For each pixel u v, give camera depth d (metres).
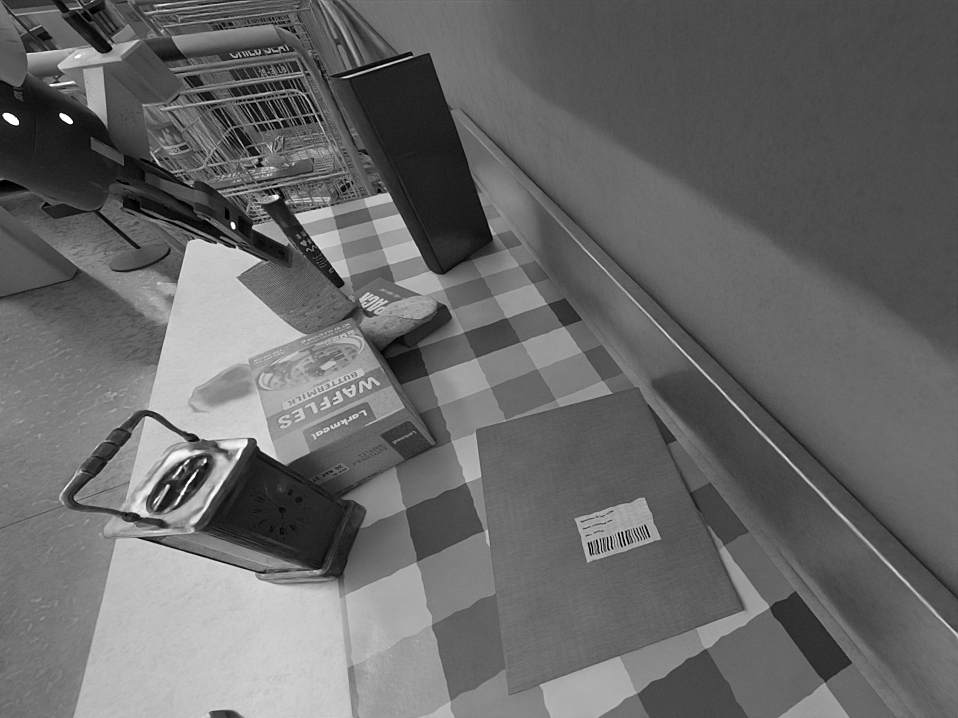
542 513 0.349
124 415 1.714
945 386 0.165
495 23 0.415
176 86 0.276
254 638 0.303
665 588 0.307
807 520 0.266
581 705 0.268
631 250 0.367
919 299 0.159
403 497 0.369
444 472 0.383
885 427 0.201
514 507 0.353
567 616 0.298
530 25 0.348
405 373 0.467
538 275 0.577
